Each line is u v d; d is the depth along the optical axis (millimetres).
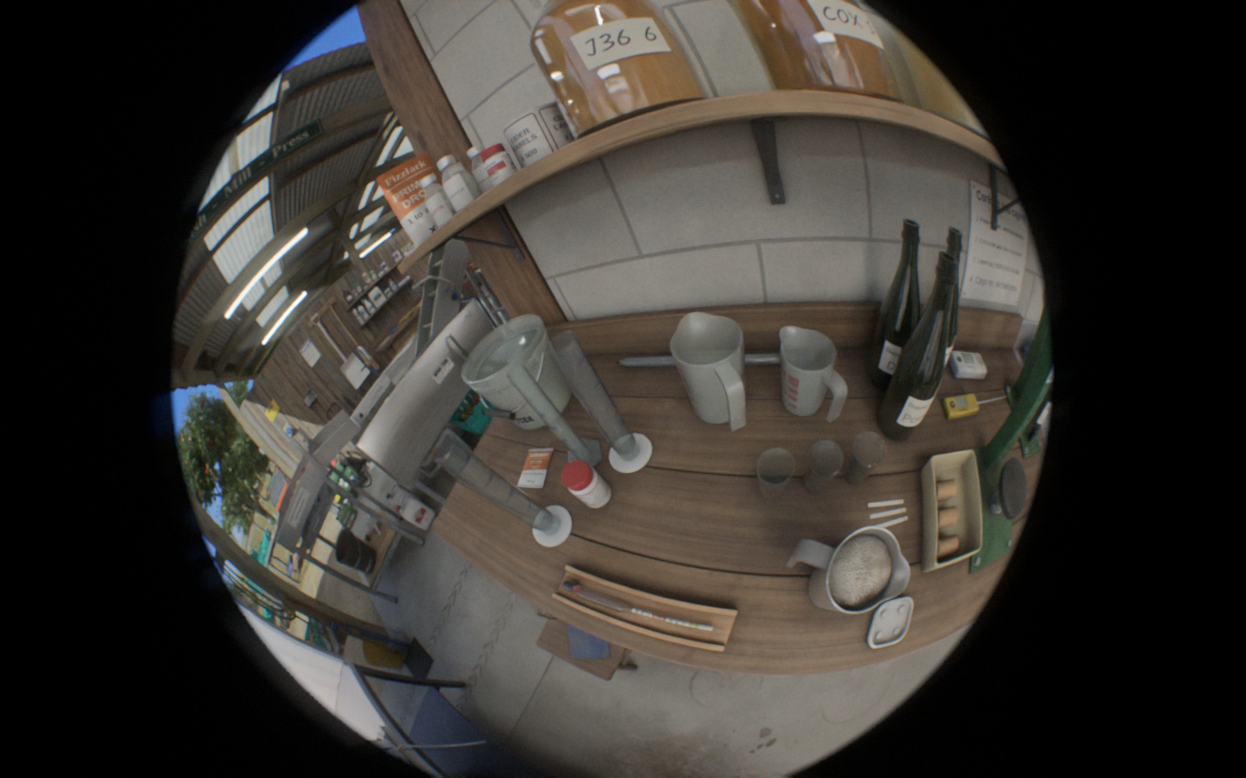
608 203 478
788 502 331
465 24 187
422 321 2082
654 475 460
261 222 840
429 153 462
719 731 332
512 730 448
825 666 124
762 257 444
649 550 368
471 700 595
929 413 268
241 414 1051
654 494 435
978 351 225
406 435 1507
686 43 207
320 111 566
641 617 284
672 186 415
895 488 244
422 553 1484
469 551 458
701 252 488
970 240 147
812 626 184
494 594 1159
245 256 831
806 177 305
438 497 1698
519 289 718
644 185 430
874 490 265
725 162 349
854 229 319
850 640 133
